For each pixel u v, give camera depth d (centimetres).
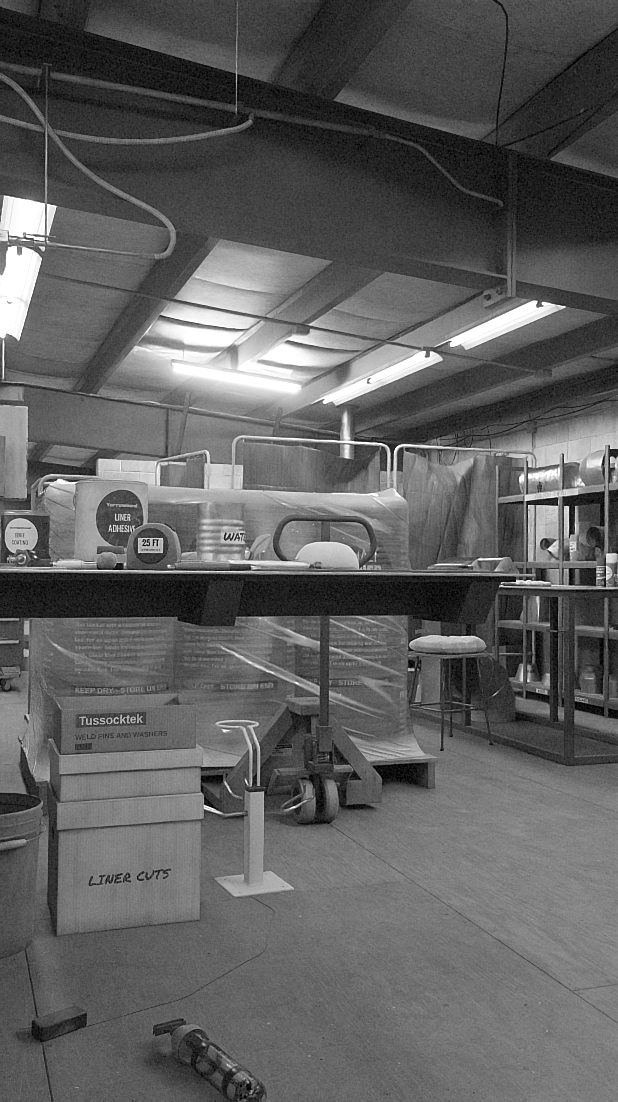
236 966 259.9
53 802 289.3
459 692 693.4
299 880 331.8
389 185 426.5
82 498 219.9
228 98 403.9
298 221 412.8
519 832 395.8
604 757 539.5
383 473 1120.7
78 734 284.2
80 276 714.3
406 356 791.2
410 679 767.6
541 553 941.0
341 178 419.4
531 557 957.3
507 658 923.0
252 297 733.5
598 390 848.0
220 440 1153.0
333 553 182.4
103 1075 204.2
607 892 323.1
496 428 1023.2
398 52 393.7
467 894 319.2
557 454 918.5
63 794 281.9
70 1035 221.4
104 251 363.6
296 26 389.8
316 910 302.8
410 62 399.0
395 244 427.0
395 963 262.8
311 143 415.2
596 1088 201.1
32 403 1085.4
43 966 259.3
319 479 829.4
